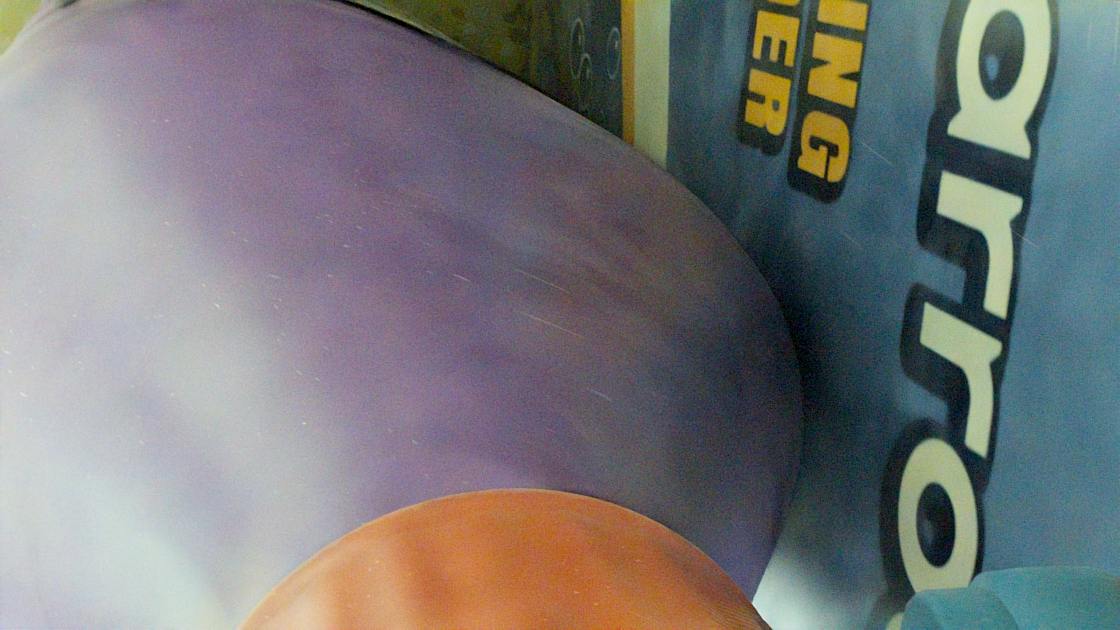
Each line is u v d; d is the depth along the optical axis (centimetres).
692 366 13.8
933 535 15.2
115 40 15.2
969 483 14.6
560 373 12.0
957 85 15.0
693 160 21.9
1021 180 13.9
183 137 13.9
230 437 11.5
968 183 14.8
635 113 24.5
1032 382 13.7
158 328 12.4
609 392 12.1
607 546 9.2
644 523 9.8
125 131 14.1
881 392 16.3
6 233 14.1
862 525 16.7
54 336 13.1
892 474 16.1
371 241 12.8
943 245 15.2
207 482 11.4
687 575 9.2
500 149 15.1
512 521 9.3
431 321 12.0
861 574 16.7
